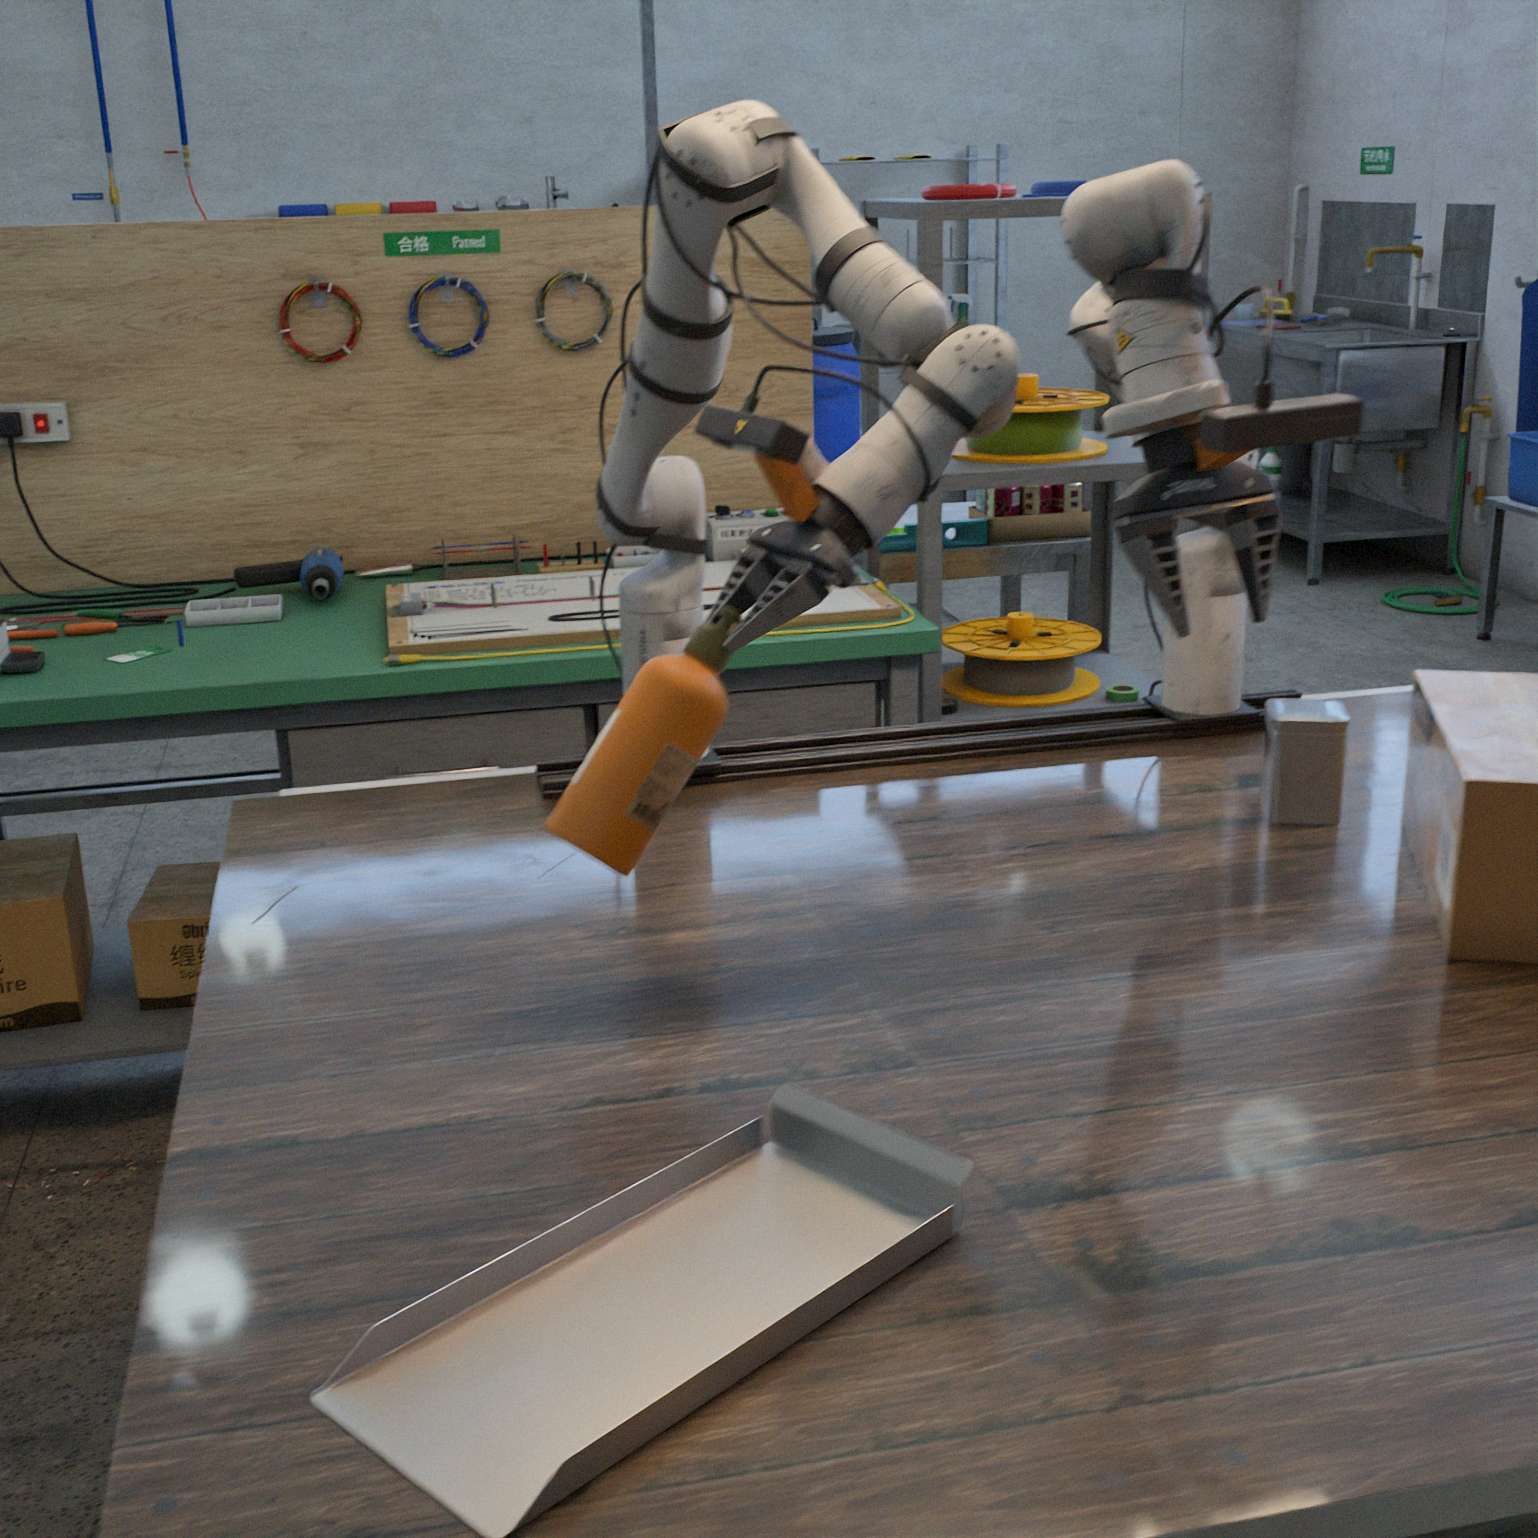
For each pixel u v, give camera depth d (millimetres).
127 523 3182
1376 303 6975
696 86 6976
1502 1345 1027
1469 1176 1198
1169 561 1362
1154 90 7351
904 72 7123
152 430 3144
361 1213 1190
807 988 1500
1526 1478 936
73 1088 3118
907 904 1665
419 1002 1494
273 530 3237
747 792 1977
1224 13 7316
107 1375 2361
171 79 6589
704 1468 947
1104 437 3402
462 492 3287
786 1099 1247
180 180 6696
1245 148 7502
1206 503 1379
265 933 1640
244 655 2725
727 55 6966
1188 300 1347
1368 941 1560
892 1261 1100
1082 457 3153
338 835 1881
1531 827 1472
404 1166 1246
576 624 2782
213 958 1590
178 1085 3119
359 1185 1224
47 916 2891
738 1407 993
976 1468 942
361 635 2825
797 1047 1399
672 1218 1172
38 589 3184
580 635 2740
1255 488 1384
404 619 2845
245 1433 984
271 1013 1481
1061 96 7280
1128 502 1344
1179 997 1465
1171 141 7429
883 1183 1191
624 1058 1389
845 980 1513
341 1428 986
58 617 2992
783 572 1465
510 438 3276
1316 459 6395
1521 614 6031
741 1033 1425
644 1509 920
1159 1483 928
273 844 1861
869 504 1474
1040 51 7209
